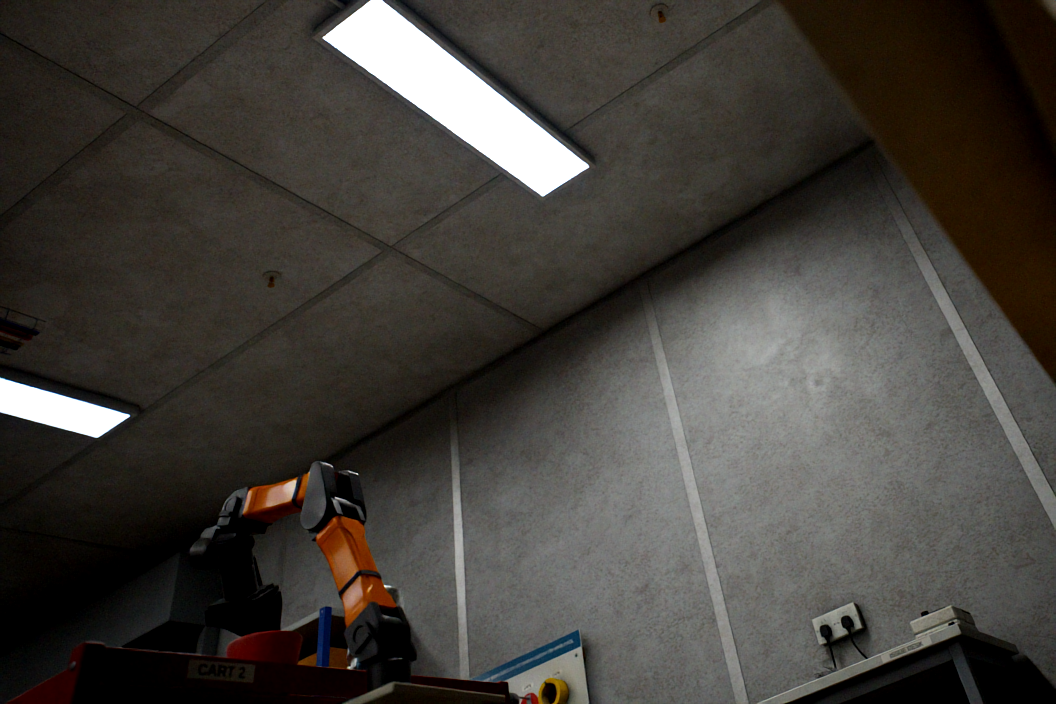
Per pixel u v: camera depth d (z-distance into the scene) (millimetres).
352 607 1335
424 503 4378
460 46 3093
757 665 3097
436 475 4431
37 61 2759
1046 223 686
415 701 1171
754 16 3302
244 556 1568
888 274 3605
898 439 3233
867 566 3064
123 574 5404
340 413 4642
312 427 4679
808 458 3387
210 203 3360
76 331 3711
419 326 4241
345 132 3258
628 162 3732
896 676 2314
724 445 3617
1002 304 768
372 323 4139
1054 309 799
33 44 2718
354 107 3183
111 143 3054
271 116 3127
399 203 3595
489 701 1259
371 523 4511
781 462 3440
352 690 1312
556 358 4389
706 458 3632
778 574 3221
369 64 3007
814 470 3349
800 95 3674
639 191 3886
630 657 3371
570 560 3742
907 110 548
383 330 4198
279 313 3930
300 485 1546
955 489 3034
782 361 3670
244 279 3715
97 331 3741
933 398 3239
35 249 3327
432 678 1448
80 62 2800
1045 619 2697
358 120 3231
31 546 4909
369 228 3662
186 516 5062
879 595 2994
